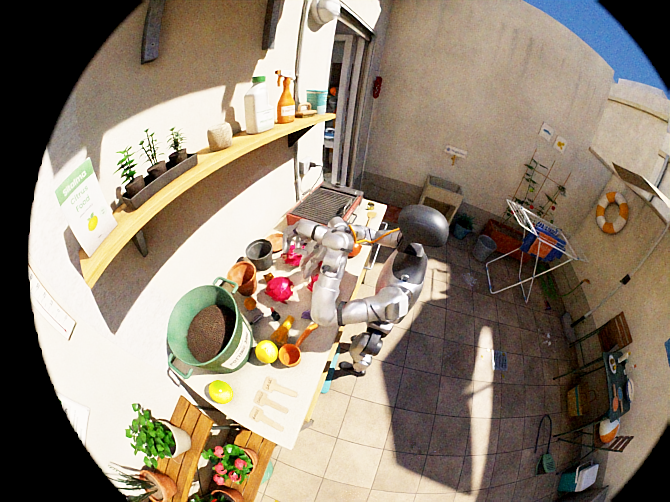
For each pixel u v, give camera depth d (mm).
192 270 547
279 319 684
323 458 870
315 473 780
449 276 2143
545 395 1225
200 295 504
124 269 263
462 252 2468
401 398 1245
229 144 426
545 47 774
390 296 512
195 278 569
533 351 1582
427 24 1125
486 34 1001
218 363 397
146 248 308
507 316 1868
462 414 1169
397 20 1160
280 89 636
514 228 2563
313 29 548
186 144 368
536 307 2010
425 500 670
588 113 1025
